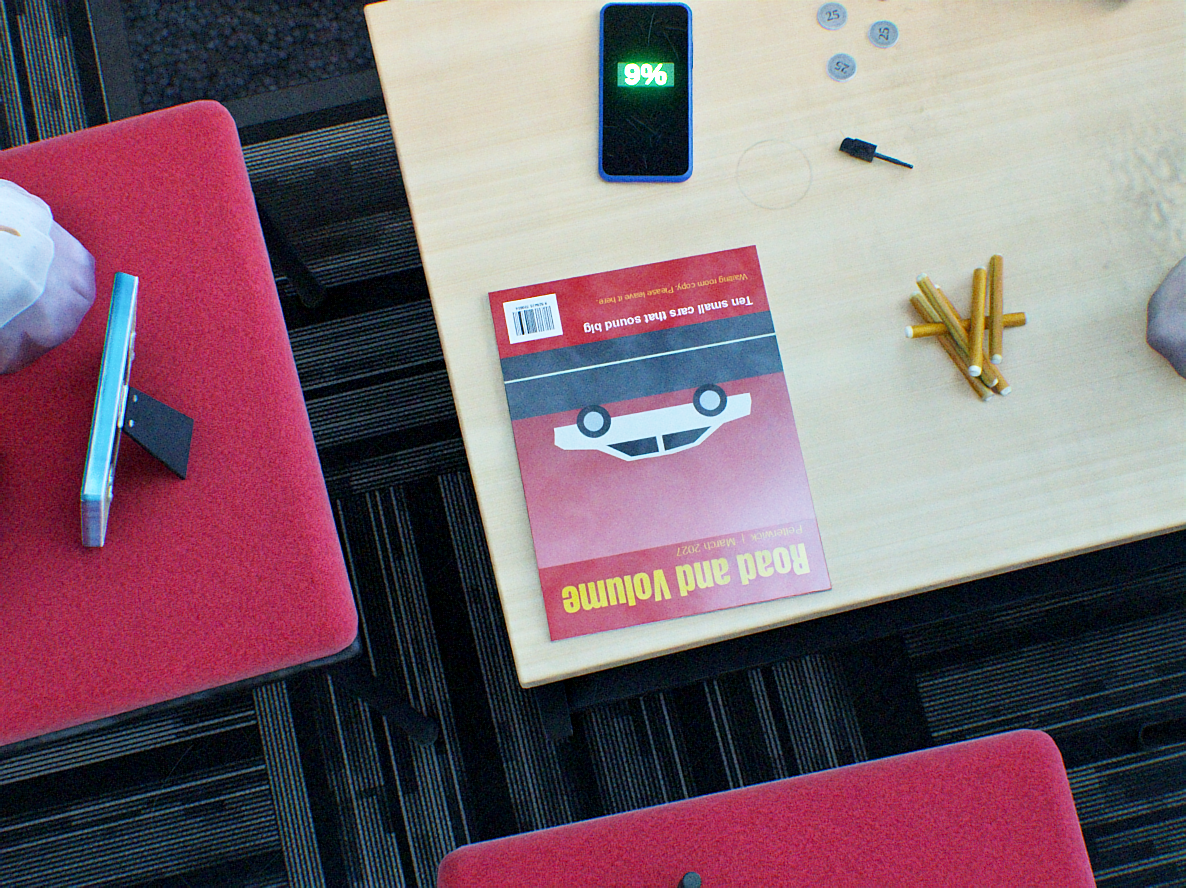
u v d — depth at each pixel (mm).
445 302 1571
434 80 1623
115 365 1365
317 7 2135
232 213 1562
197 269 1548
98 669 1464
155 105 2105
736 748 1923
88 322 1537
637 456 1530
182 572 1483
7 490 1501
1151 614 1955
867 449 1536
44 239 1451
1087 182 1594
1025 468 1531
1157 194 1591
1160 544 1822
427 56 1629
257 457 1507
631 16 1626
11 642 1470
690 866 1422
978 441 1537
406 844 1901
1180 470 1529
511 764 1920
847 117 1611
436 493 1994
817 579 1503
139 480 1503
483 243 1584
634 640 1497
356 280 2056
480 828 1904
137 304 1541
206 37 2126
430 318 2044
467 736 1928
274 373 1527
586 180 1598
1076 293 1569
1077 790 1909
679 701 1935
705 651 1799
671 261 1573
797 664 1944
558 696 1692
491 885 1420
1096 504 1523
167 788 1917
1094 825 1900
